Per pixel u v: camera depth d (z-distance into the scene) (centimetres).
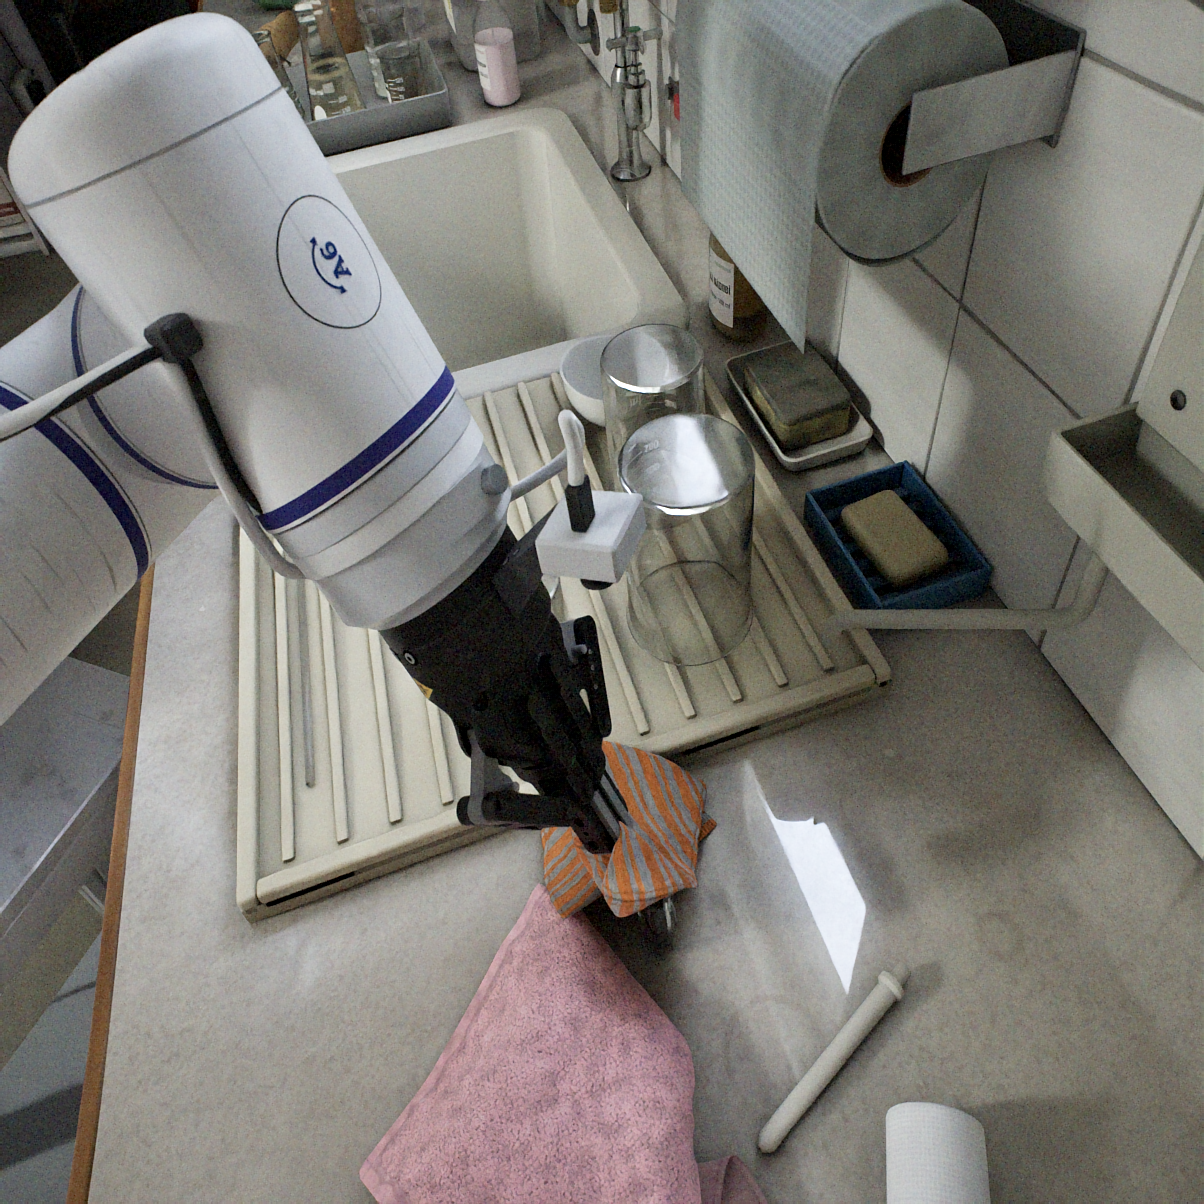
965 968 48.1
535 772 44.1
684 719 58.1
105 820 74.3
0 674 34.1
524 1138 41.6
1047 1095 44.0
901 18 43.4
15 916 68.2
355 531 34.4
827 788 55.6
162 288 30.2
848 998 47.7
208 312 30.6
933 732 57.4
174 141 28.8
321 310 31.8
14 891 67.4
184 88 28.8
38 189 29.5
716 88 57.8
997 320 56.4
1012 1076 44.6
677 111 83.2
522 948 49.1
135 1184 45.6
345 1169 45.0
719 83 56.9
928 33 44.1
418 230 127.9
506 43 125.6
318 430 32.6
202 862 56.8
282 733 60.4
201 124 29.2
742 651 61.3
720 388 83.0
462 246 131.0
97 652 192.2
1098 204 46.2
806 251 50.6
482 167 125.4
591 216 105.5
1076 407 51.3
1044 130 47.1
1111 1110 43.4
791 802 55.2
